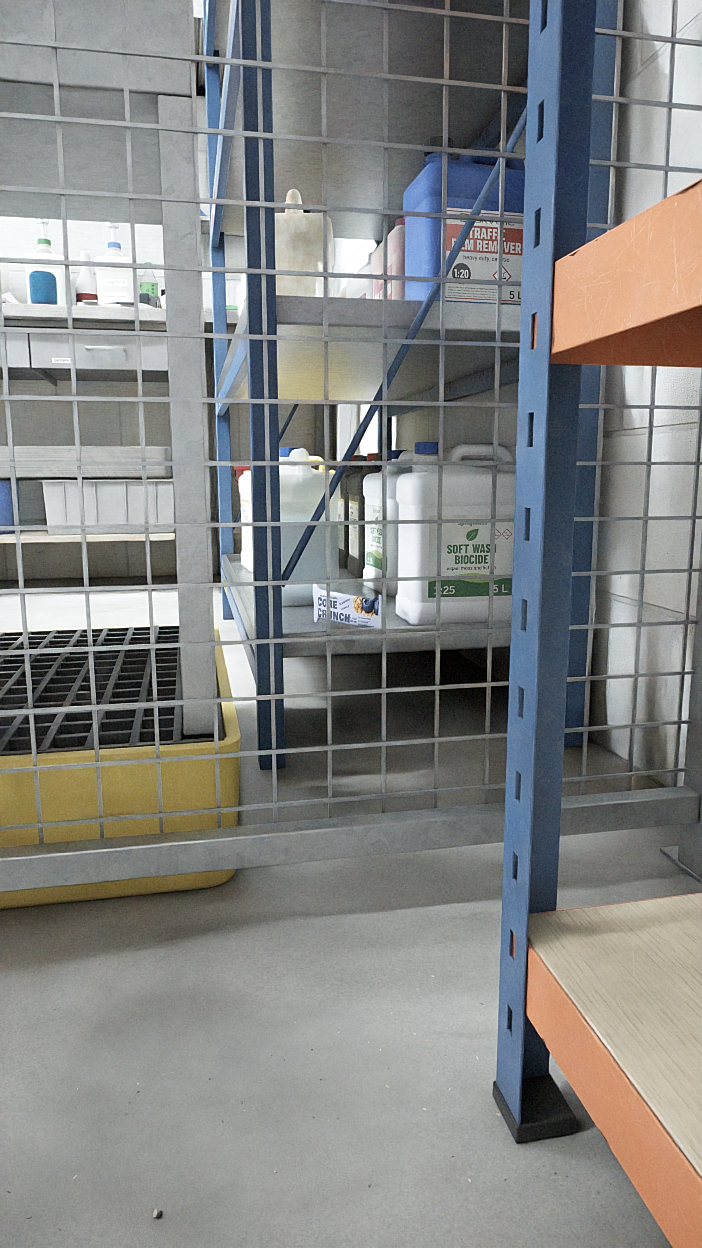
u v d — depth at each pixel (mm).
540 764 476
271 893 765
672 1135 325
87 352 2473
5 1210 435
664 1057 368
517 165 1211
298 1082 527
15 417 2968
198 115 2918
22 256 2882
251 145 947
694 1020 393
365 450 2642
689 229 288
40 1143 479
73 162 810
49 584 2936
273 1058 549
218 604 2471
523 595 439
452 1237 419
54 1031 576
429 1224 426
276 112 1361
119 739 776
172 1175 457
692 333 446
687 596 763
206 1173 458
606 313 347
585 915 487
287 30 1108
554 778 480
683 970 433
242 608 1352
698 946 455
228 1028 578
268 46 932
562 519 452
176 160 676
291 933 698
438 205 1143
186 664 751
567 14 406
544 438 407
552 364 436
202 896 760
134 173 841
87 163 813
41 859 652
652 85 982
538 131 401
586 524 1117
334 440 3186
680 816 771
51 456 947
